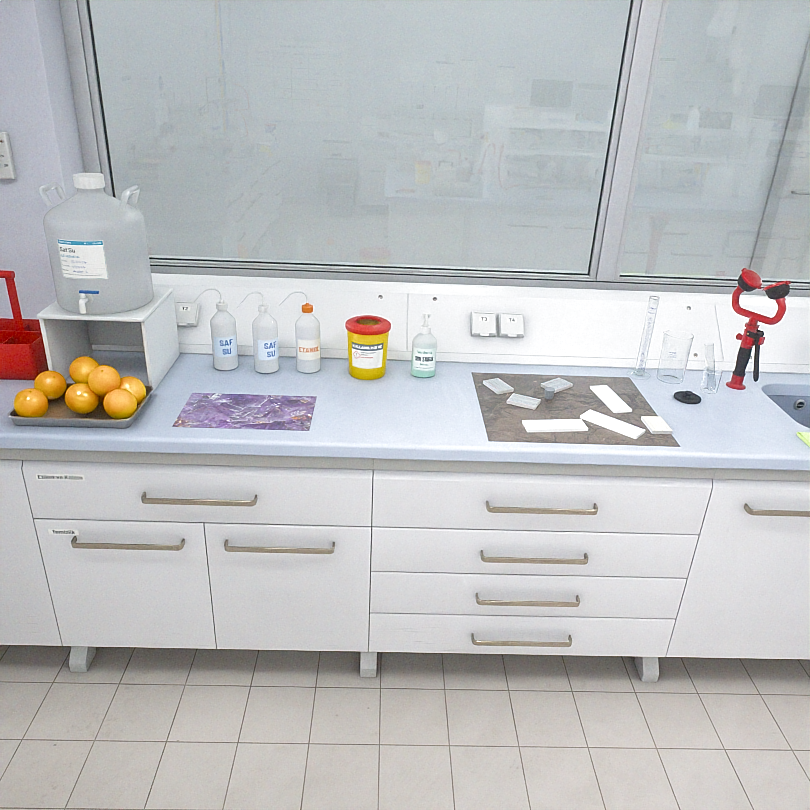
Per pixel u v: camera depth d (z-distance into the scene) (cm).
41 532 189.1
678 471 185.1
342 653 230.4
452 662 228.9
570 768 196.2
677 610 205.2
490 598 201.9
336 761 195.0
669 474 185.5
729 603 204.4
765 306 237.2
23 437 172.5
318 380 208.4
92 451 179.4
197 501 181.7
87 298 182.5
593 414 193.8
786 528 192.9
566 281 244.4
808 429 193.1
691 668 231.0
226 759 194.1
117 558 193.4
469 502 187.3
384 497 186.1
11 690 211.7
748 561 197.7
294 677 220.7
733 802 189.0
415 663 227.9
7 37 194.6
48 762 191.0
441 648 210.1
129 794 183.8
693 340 231.3
